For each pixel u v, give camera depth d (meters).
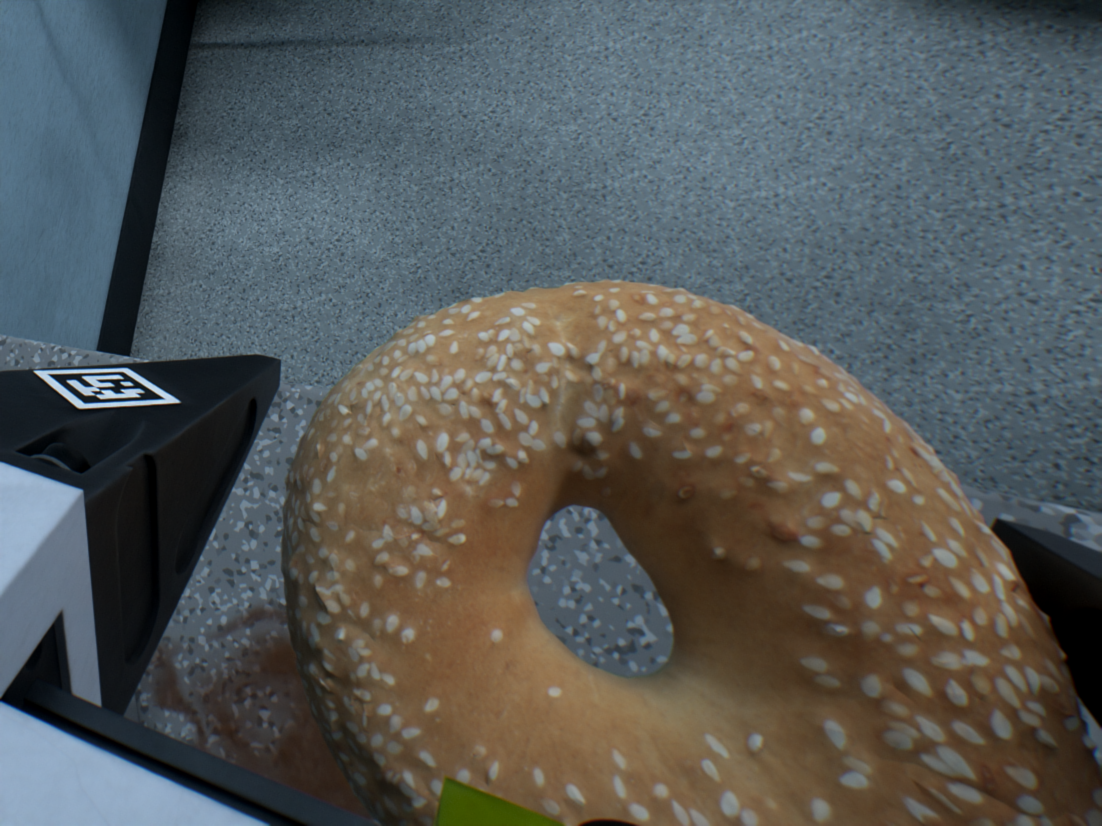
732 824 0.078
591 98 1.135
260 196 1.333
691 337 0.096
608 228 1.071
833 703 0.080
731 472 0.088
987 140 0.901
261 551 0.287
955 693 0.075
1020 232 0.864
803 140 0.988
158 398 0.100
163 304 1.351
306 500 0.110
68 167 1.180
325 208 1.275
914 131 0.935
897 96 0.954
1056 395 0.814
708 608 0.090
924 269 0.890
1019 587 0.080
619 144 1.097
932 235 0.896
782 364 0.091
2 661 0.060
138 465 0.082
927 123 0.931
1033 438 0.811
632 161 1.082
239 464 0.115
